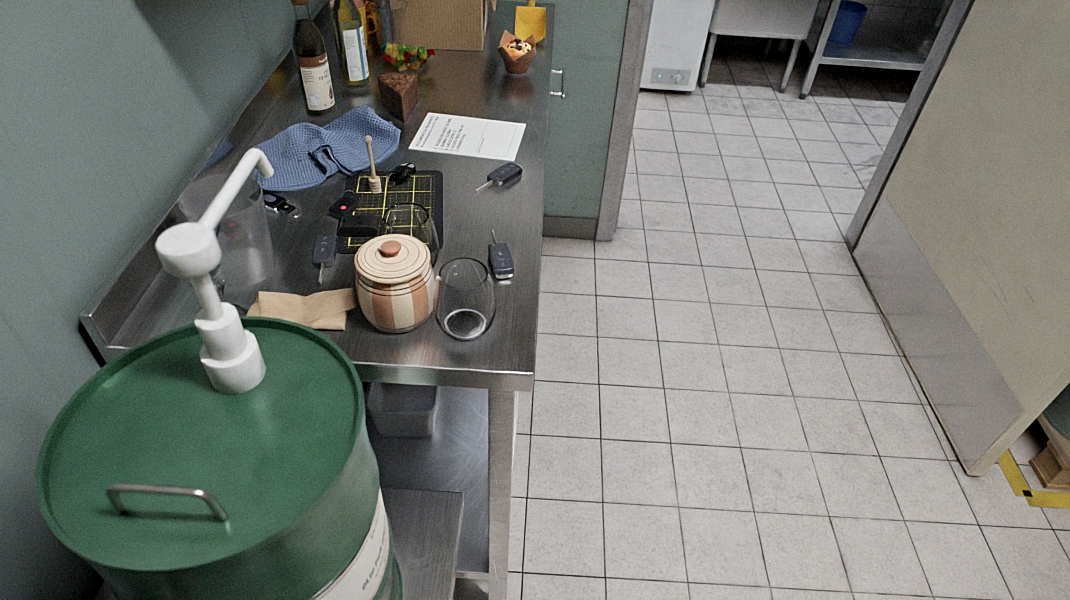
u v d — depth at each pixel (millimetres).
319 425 656
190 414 657
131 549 556
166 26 1052
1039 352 1620
